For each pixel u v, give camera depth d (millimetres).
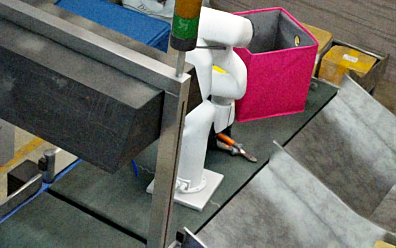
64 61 2147
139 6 5316
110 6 4839
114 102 2050
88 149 2081
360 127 3476
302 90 3319
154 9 5339
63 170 2944
